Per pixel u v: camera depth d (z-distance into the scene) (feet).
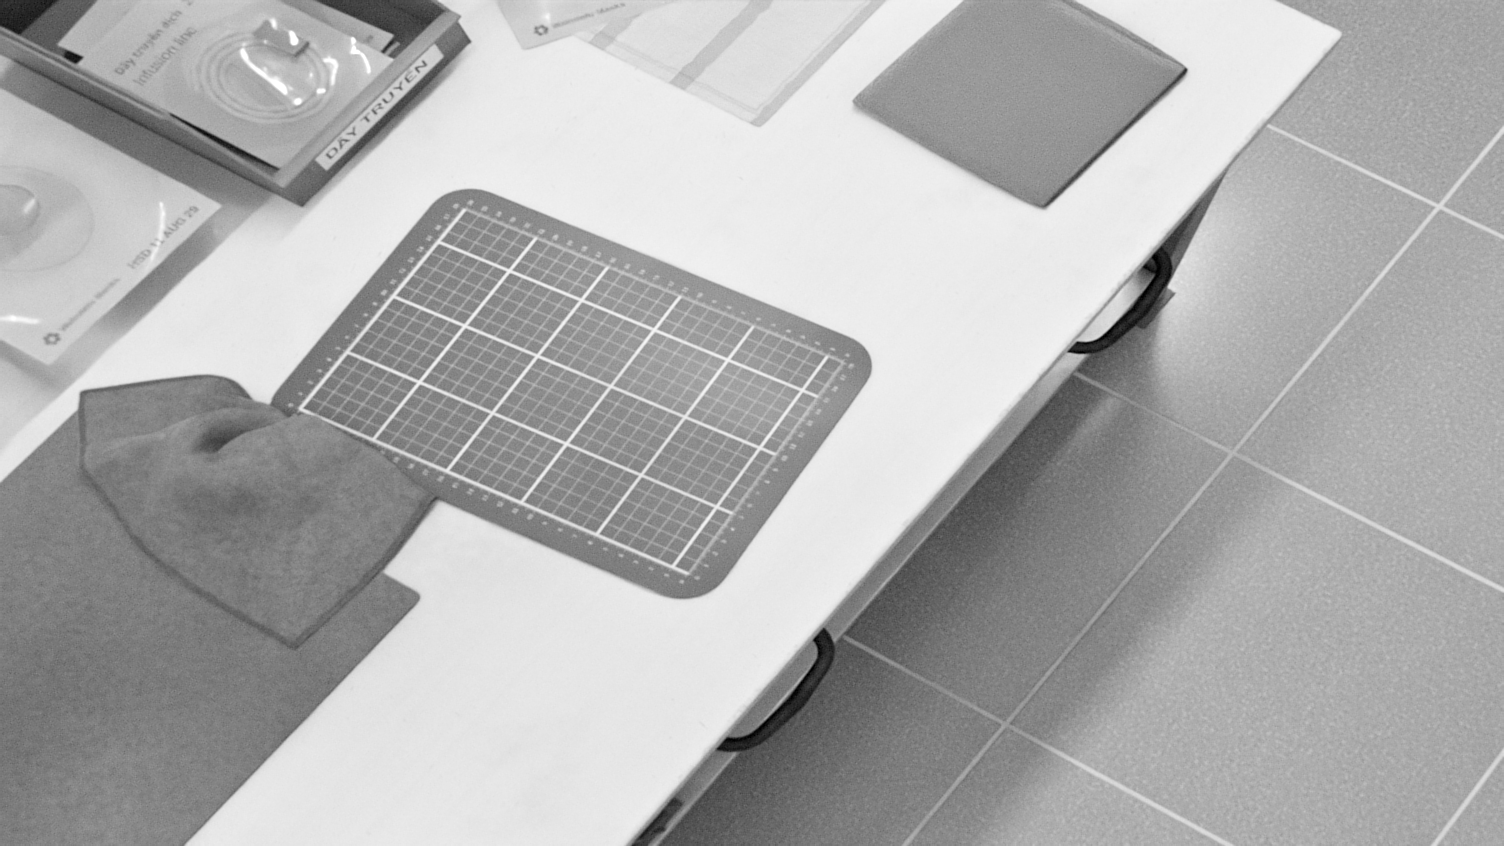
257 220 4.470
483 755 4.059
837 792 6.816
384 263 4.427
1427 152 7.676
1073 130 4.524
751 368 4.346
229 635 4.129
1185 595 7.063
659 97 4.584
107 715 4.070
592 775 4.046
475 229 4.457
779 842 6.757
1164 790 6.825
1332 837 6.774
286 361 4.353
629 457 4.274
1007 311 4.405
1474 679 6.965
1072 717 6.911
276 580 4.155
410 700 4.097
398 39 4.618
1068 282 4.430
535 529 4.217
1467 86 7.777
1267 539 7.136
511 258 4.433
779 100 4.579
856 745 6.872
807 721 6.900
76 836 3.985
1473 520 7.166
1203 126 4.566
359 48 4.540
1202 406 7.310
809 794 6.813
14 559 4.182
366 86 4.362
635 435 4.291
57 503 4.225
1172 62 4.578
